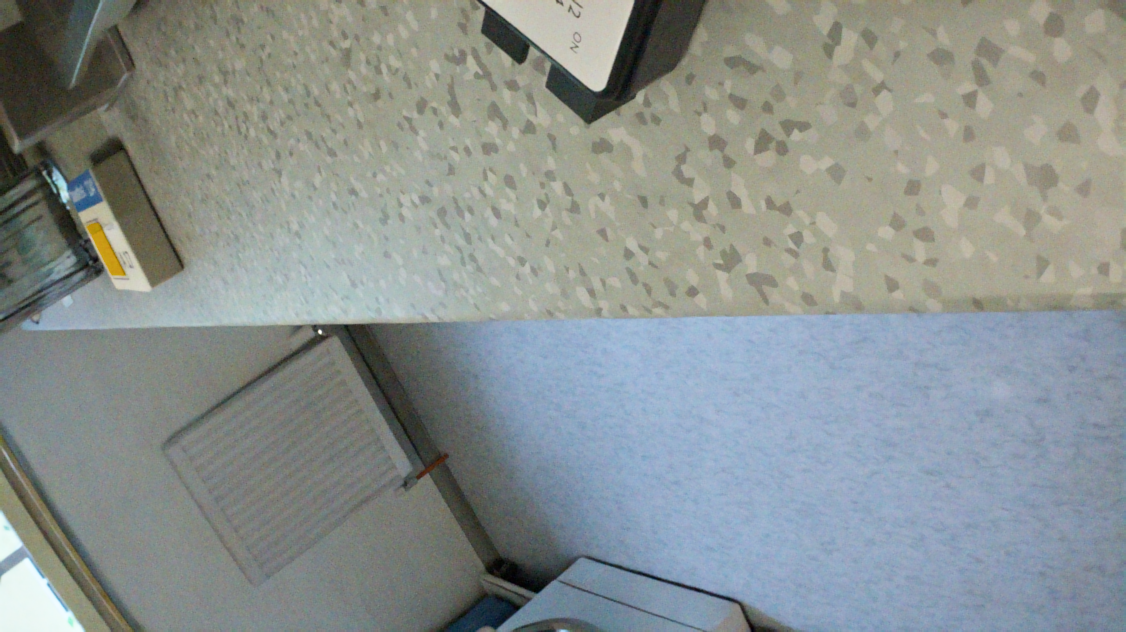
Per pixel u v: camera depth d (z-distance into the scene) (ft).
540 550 9.043
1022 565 4.359
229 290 1.045
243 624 8.384
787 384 5.075
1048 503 4.031
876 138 0.318
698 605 6.860
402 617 9.359
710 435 5.883
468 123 0.504
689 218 0.417
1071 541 4.018
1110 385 3.450
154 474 7.952
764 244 0.390
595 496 7.525
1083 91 0.246
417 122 0.542
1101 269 0.272
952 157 0.297
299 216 0.758
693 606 6.877
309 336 8.583
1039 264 0.291
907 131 0.306
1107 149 0.249
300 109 0.651
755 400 5.360
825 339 4.670
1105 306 0.280
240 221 0.883
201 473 7.897
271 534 8.266
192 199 0.974
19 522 7.457
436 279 0.633
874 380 4.552
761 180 0.372
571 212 0.480
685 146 0.394
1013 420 3.973
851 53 0.306
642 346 5.915
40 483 7.323
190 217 1.016
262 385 8.252
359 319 0.782
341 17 0.541
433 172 0.560
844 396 4.780
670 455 6.359
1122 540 3.753
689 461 6.224
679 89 0.378
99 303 2.017
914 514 4.822
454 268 0.605
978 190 0.296
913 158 0.310
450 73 0.491
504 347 7.287
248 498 8.144
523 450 8.054
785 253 0.384
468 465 9.195
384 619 9.243
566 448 7.439
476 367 7.849
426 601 9.522
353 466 8.747
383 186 0.618
